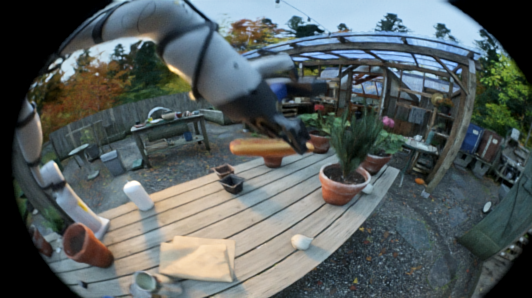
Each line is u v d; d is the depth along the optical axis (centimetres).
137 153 262.1
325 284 69.6
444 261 58.5
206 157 245.7
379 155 64.7
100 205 113.1
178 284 19.3
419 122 238.3
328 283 70.2
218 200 52.4
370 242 101.6
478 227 53.7
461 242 66.2
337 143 38.3
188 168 211.2
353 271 77.4
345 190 42.1
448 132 166.2
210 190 57.5
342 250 97.6
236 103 16.4
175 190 55.9
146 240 31.3
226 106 16.8
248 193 56.9
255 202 52.4
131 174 186.4
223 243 35.5
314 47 156.1
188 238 35.4
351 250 95.8
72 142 243.9
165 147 225.8
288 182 63.9
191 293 18.8
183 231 37.7
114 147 307.7
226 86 14.2
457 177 182.2
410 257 77.5
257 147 26.0
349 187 41.1
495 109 358.3
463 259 48.3
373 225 118.7
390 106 292.0
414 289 45.2
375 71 267.1
